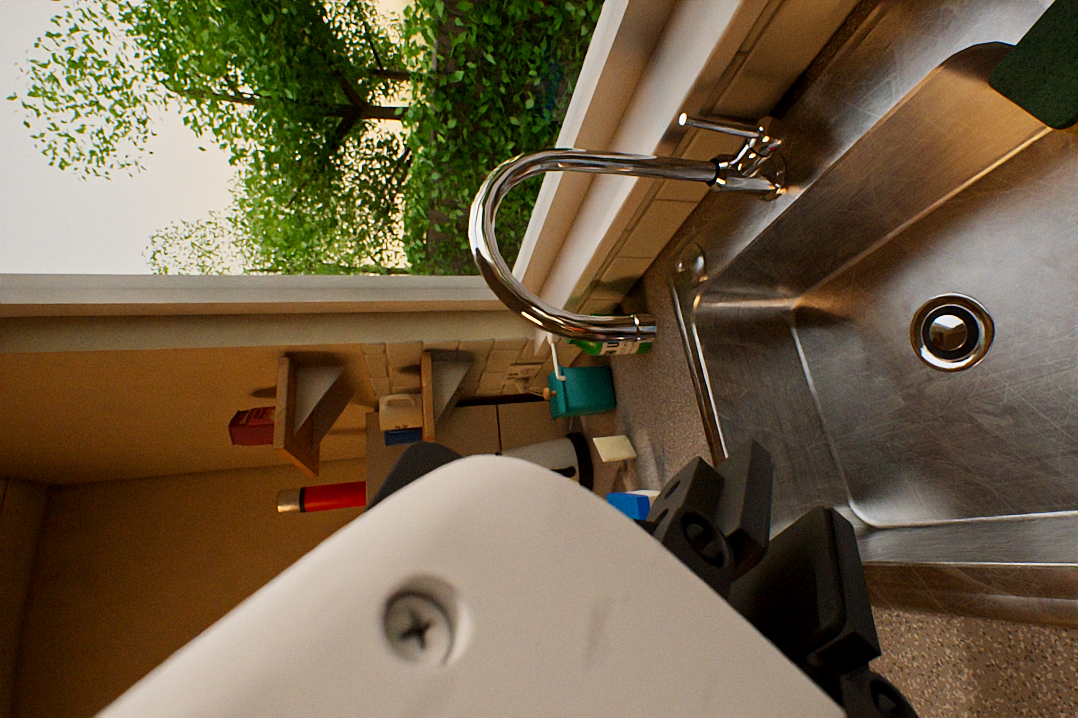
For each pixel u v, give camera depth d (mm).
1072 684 321
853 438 676
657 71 543
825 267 682
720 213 669
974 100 423
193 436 1449
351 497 1460
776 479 676
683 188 676
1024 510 487
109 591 1697
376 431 1352
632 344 867
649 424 898
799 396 735
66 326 876
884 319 625
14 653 1560
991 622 368
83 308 868
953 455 550
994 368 508
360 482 1496
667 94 525
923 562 417
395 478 62
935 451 569
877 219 581
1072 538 382
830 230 596
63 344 864
